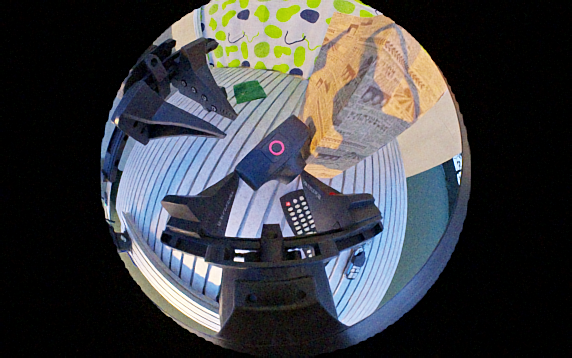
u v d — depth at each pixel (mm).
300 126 109
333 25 51
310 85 160
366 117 76
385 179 289
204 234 51
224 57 359
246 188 217
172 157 208
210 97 65
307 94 175
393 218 239
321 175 235
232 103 296
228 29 185
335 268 179
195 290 104
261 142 100
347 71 64
